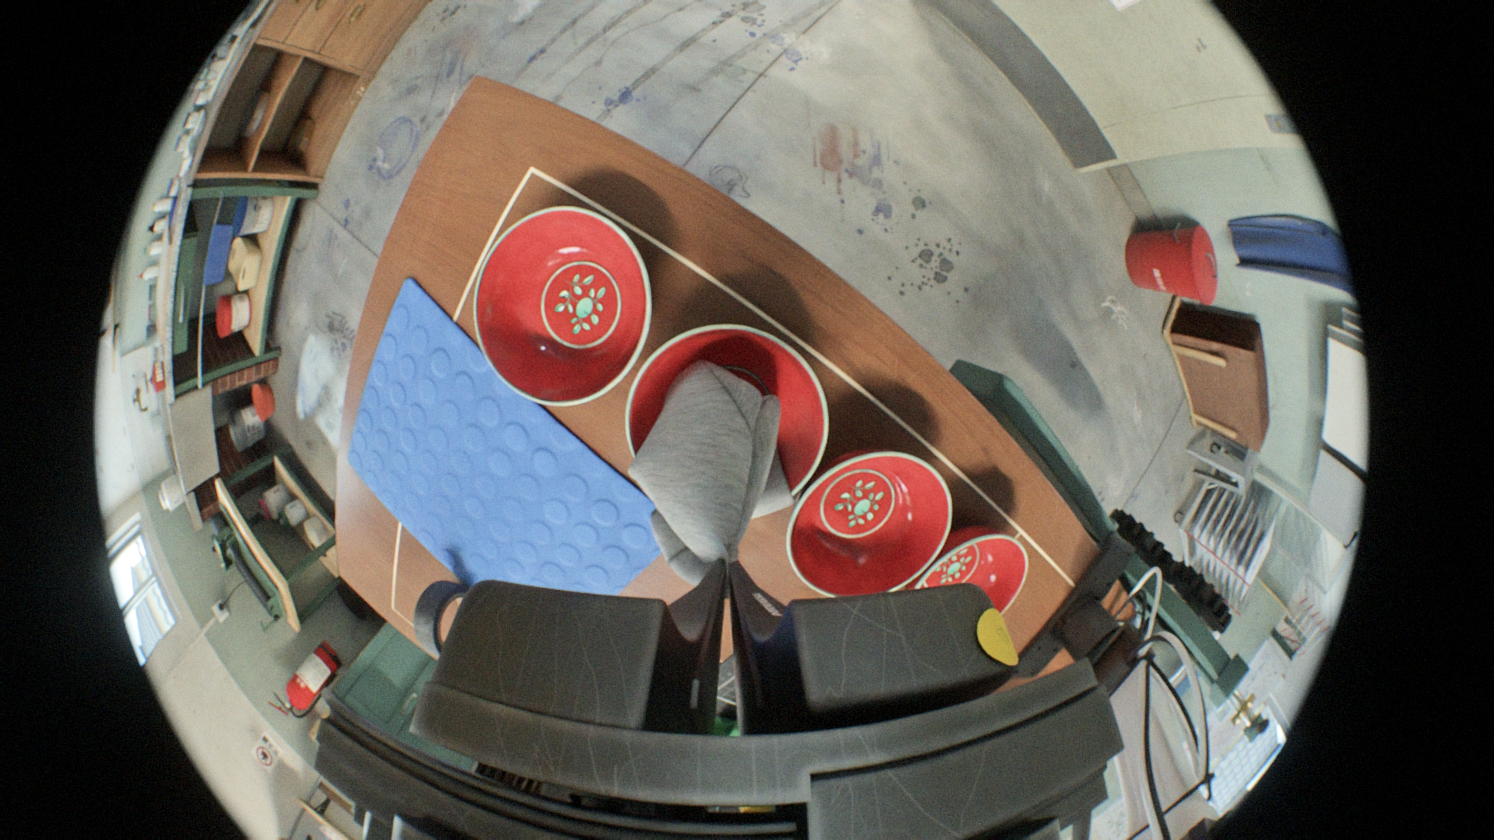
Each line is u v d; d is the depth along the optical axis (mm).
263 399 1141
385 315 219
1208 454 968
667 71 826
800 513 233
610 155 191
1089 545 270
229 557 656
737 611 85
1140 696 116
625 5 731
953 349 1058
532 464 248
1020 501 254
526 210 200
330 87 602
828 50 789
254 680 476
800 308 218
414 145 853
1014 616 294
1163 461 1156
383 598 315
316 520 1156
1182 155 409
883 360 225
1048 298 988
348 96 651
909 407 233
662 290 216
